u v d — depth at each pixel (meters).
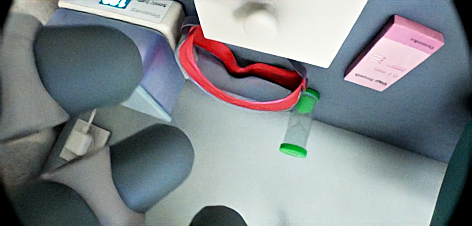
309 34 0.136
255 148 0.402
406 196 0.368
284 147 0.298
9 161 0.307
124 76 0.055
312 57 0.156
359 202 0.367
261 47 0.166
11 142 0.306
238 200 0.372
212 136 0.411
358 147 0.401
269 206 0.368
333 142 0.405
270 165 0.392
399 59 0.191
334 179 0.382
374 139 0.406
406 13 0.158
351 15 0.111
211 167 0.391
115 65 0.053
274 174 0.386
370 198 0.369
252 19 0.117
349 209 0.364
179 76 0.296
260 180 0.383
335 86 0.293
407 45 0.173
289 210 0.365
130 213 0.056
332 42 0.135
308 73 0.288
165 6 0.233
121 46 0.055
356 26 0.191
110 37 0.053
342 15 0.114
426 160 0.389
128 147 0.062
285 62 0.283
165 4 0.234
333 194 0.373
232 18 0.147
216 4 0.139
